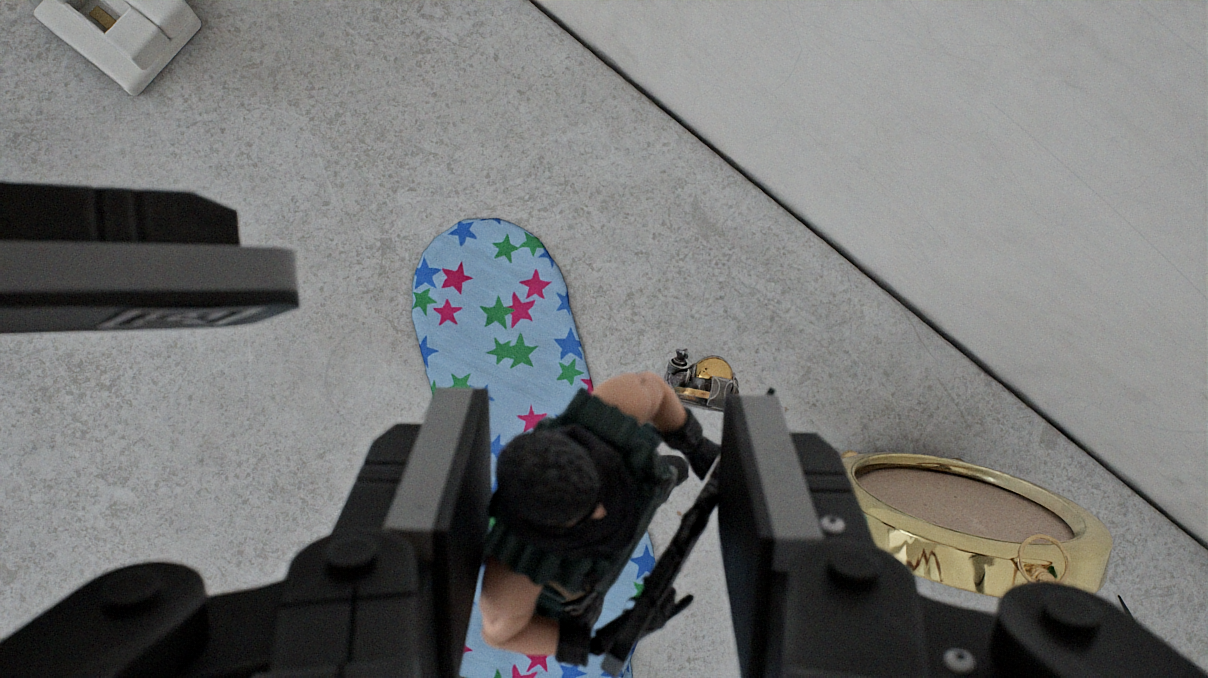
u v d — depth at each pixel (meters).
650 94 0.542
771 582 0.109
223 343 0.504
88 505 0.492
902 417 0.528
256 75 0.518
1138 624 0.094
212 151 0.513
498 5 0.532
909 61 0.352
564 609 0.169
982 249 0.432
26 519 0.489
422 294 0.512
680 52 0.472
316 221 0.513
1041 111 0.325
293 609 0.093
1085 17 0.278
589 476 0.113
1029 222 0.387
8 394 0.494
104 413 0.497
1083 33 0.283
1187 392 0.416
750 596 0.112
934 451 0.527
